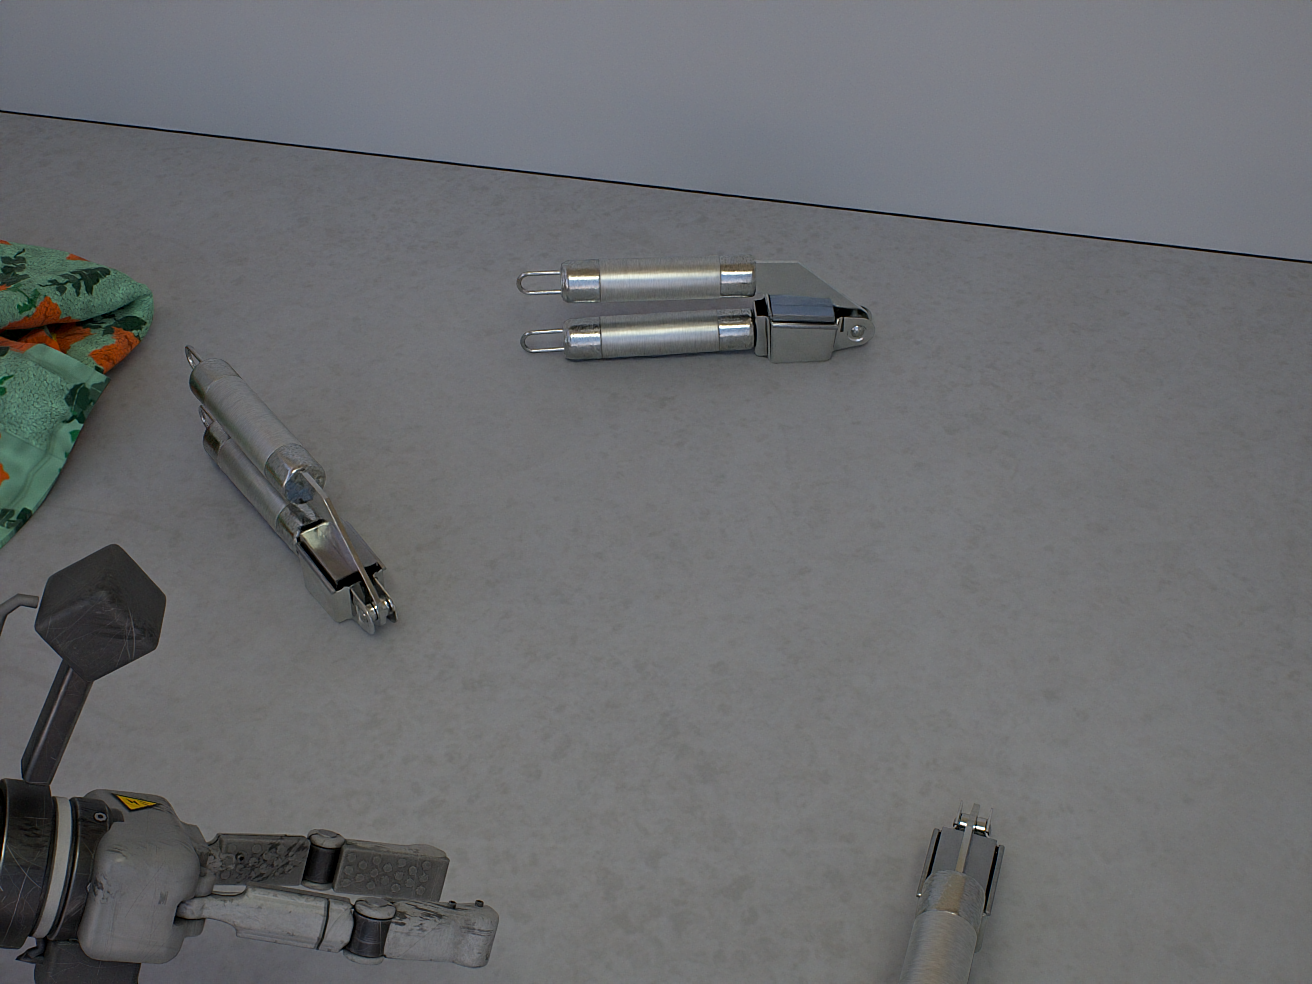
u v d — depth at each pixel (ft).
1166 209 3.235
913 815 2.293
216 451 2.761
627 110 3.342
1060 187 3.252
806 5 3.122
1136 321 3.106
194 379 2.701
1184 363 3.015
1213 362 3.017
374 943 1.640
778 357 3.007
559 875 2.223
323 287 3.189
